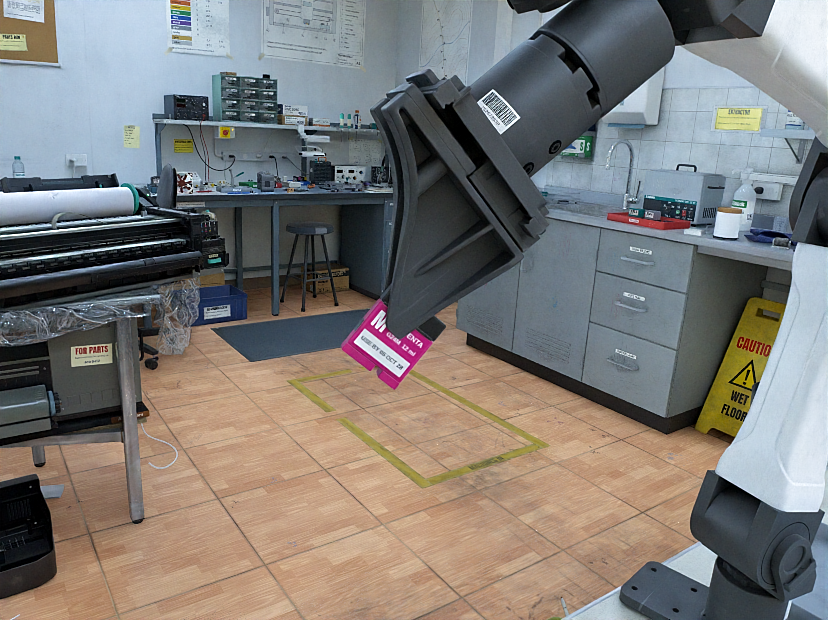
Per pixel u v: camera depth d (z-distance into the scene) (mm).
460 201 330
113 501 2094
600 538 2041
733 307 2829
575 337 3081
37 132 3855
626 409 2966
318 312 4388
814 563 481
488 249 340
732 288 2783
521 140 313
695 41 377
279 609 1666
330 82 4865
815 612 584
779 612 507
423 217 329
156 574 1766
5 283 1512
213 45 4310
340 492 2228
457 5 4463
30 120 3818
